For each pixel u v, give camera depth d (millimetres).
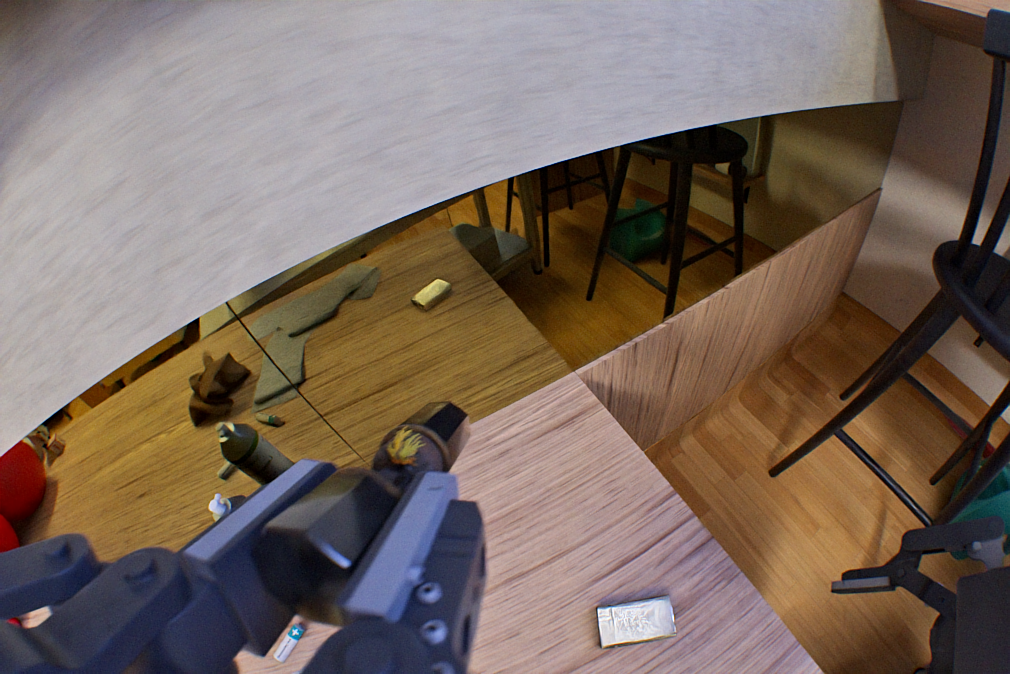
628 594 288
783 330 854
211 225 165
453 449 98
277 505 52
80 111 91
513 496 385
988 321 263
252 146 154
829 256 750
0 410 121
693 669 222
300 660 266
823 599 533
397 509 54
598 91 221
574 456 407
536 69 195
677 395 711
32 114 74
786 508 715
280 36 128
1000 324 251
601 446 409
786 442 837
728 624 242
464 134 204
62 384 150
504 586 315
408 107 181
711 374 742
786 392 944
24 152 80
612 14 187
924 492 588
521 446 429
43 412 146
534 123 218
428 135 196
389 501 58
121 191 126
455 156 211
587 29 189
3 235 89
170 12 92
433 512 53
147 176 131
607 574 306
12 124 68
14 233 94
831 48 278
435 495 58
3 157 72
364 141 181
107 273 142
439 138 199
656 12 195
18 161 79
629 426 683
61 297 129
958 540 85
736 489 790
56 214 107
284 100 148
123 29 83
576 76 208
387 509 56
